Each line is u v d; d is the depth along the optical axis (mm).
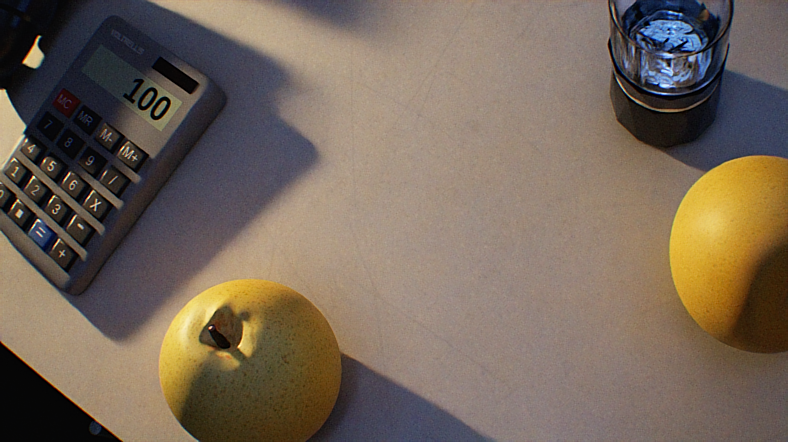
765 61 441
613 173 444
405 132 479
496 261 446
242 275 477
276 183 488
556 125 459
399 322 449
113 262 499
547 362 425
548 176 452
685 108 399
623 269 429
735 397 398
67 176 504
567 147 454
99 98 514
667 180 436
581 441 410
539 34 477
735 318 346
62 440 1470
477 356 434
